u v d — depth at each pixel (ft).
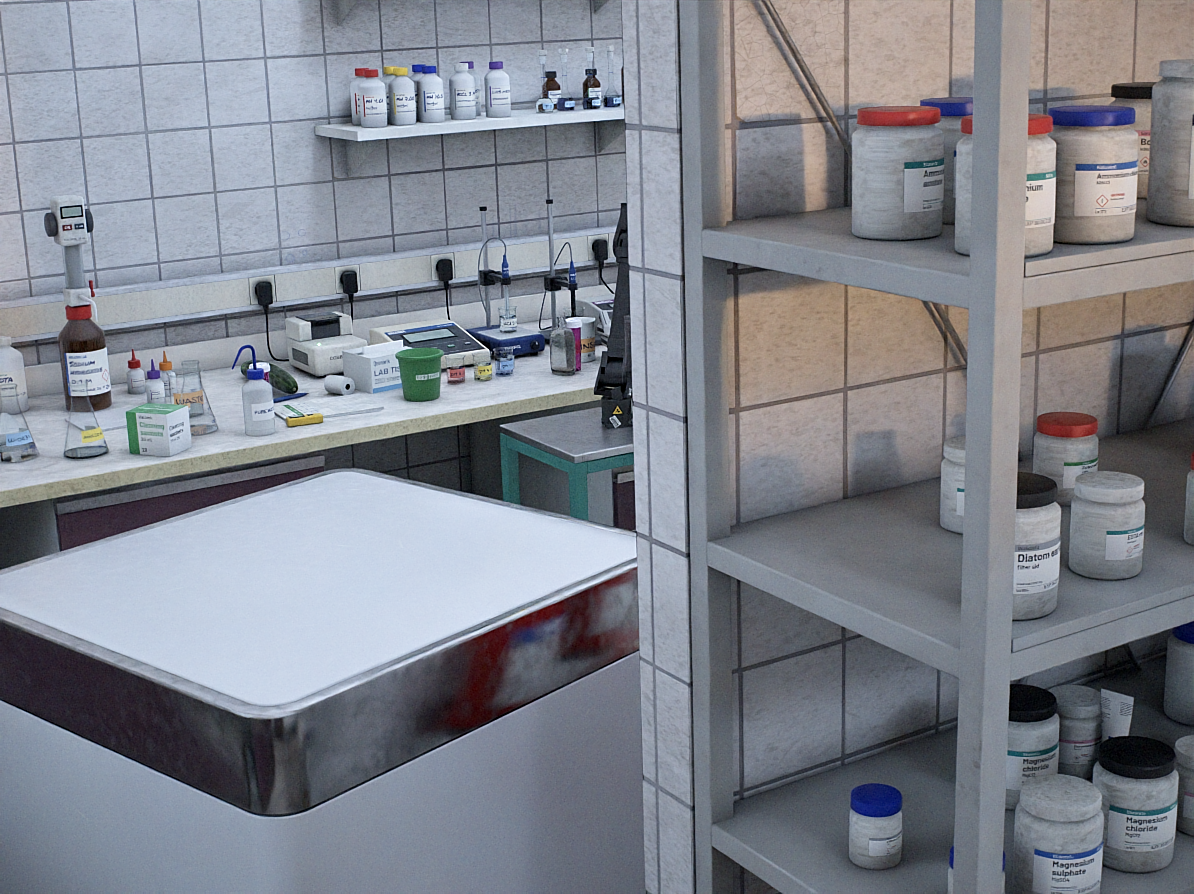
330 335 13.215
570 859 7.560
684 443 5.956
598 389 11.575
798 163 5.962
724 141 5.638
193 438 11.348
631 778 7.817
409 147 13.937
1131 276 4.834
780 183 5.939
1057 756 6.262
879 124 5.222
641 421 6.165
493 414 12.011
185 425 11.044
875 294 6.275
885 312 6.319
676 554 6.120
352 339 13.109
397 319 14.147
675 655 6.235
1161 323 7.150
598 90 14.409
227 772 6.335
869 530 6.009
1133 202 5.116
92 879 7.204
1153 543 5.772
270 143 13.305
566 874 7.554
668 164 5.748
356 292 13.715
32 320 12.466
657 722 6.426
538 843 7.371
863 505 6.292
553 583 7.405
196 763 6.461
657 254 5.895
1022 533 5.053
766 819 6.260
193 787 6.561
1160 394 7.239
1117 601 5.259
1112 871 5.805
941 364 6.524
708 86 5.559
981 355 4.645
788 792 6.461
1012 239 4.550
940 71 6.220
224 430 11.528
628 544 7.880
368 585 7.455
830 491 6.359
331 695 6.323
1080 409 6.994
